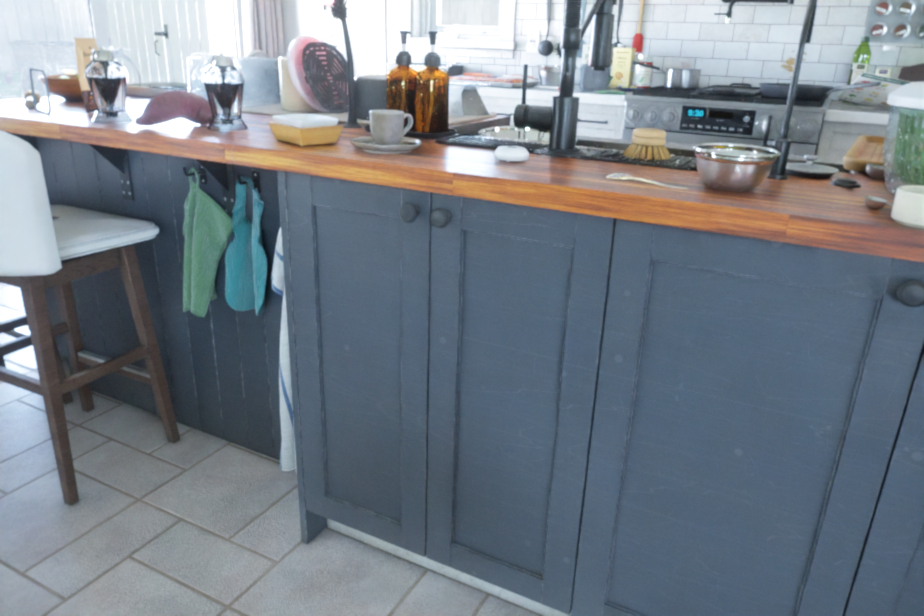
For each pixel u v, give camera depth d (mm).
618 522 1221
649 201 995
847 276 924
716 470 1105
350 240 1307
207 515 1727
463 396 1296
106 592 1481
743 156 997
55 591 1482
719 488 1112
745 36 3224
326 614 1444
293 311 1426
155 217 1885
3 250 1500
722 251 989
